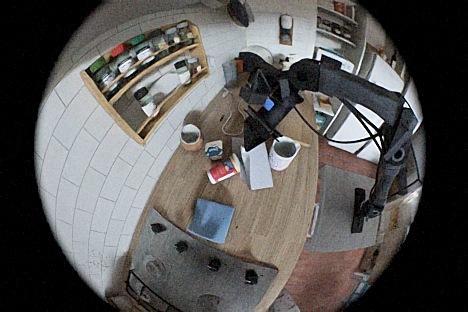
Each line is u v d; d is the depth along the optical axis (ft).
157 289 0.536
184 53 1.168
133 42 0.466
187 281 0.677
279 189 1.164
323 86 0.460
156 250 0.885
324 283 1.311
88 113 0.434
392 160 0.216
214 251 0.888
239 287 0.625
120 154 0.852
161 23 0.625
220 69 2.107
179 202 1.226
